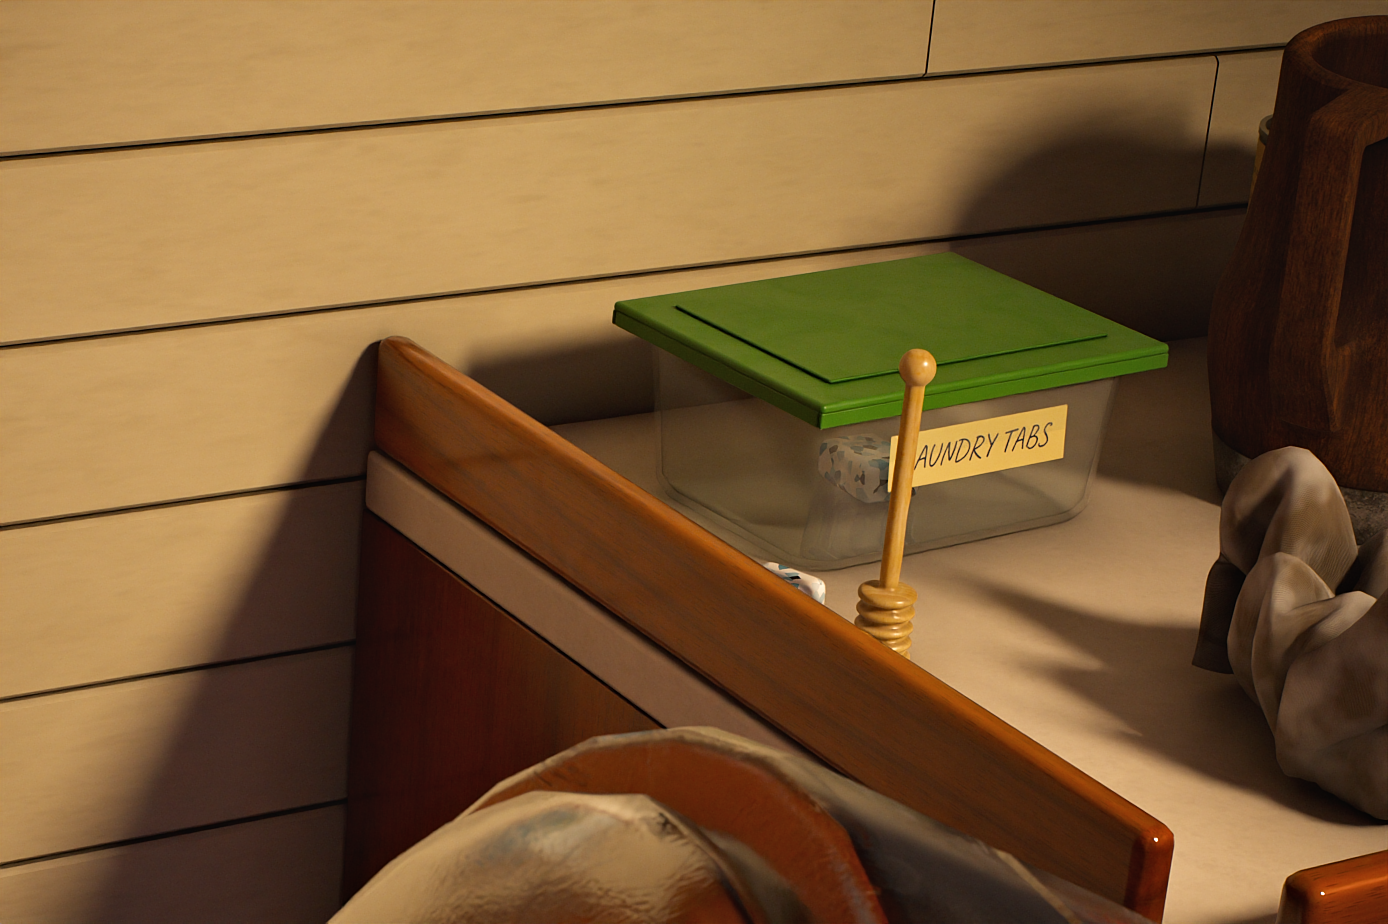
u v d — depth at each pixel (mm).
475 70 1315
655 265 1393
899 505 1173
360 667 1386
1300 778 1134
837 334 1282
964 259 1384
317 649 1387
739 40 1371
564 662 1245
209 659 1358
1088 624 1240
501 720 1292
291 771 1399
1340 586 1162
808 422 1222
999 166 1463
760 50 1378
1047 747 1142
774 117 1394
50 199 1247
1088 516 1338
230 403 1318
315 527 1359
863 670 1087
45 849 1354
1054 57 1455
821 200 1422
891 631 1186
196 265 1287
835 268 1440
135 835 1373
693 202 1390
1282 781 1130
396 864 245
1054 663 1206
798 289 1329
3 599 1301
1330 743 1098
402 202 1322
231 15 1255
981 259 1478
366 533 1363
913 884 210
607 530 1207
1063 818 1011
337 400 1342
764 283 1338
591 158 1357
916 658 1202
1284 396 1294
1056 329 1305
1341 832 1099
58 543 1303
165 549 1328
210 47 1256
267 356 1318
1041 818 1020
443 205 1332
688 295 1318
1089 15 1456
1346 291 1292
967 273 1362
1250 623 1140
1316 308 1262
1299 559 1125
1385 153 1270
